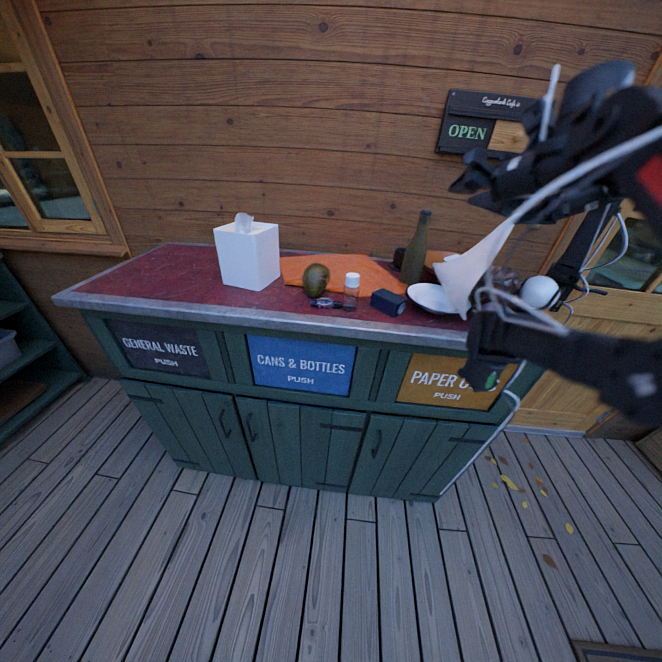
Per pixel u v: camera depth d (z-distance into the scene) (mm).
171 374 805
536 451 1438
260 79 693
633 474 1335
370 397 758
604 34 557
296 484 1181
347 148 780
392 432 827
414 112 704
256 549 1004
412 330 573
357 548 1029
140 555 950
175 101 741
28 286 1272
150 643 761
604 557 1011
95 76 714
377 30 607
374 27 604
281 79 689
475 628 835
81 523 1014
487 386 419
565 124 260
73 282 1223
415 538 1067
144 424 1440
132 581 883
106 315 673
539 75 619
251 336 671
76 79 722
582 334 218
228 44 650
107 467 1219
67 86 734
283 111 736
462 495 1224
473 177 342
